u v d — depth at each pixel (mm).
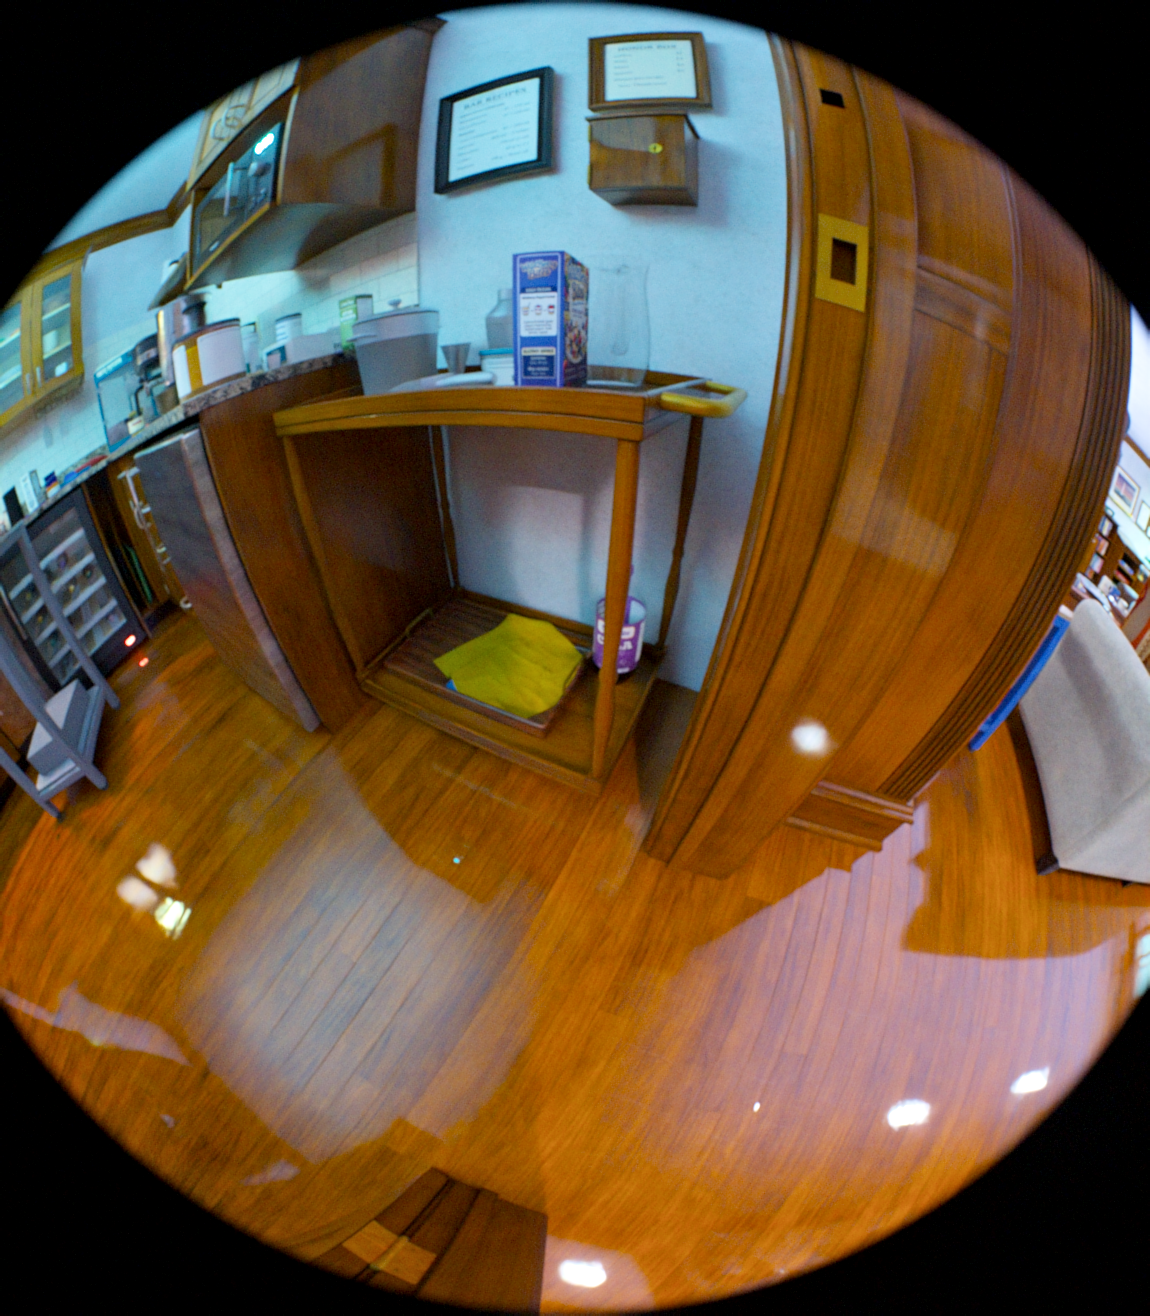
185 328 554
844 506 275
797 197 134
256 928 620
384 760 993
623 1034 546
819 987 564
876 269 138
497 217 534
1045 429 213
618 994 610
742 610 401
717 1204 205
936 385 179
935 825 796
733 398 417
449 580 1336
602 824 889
